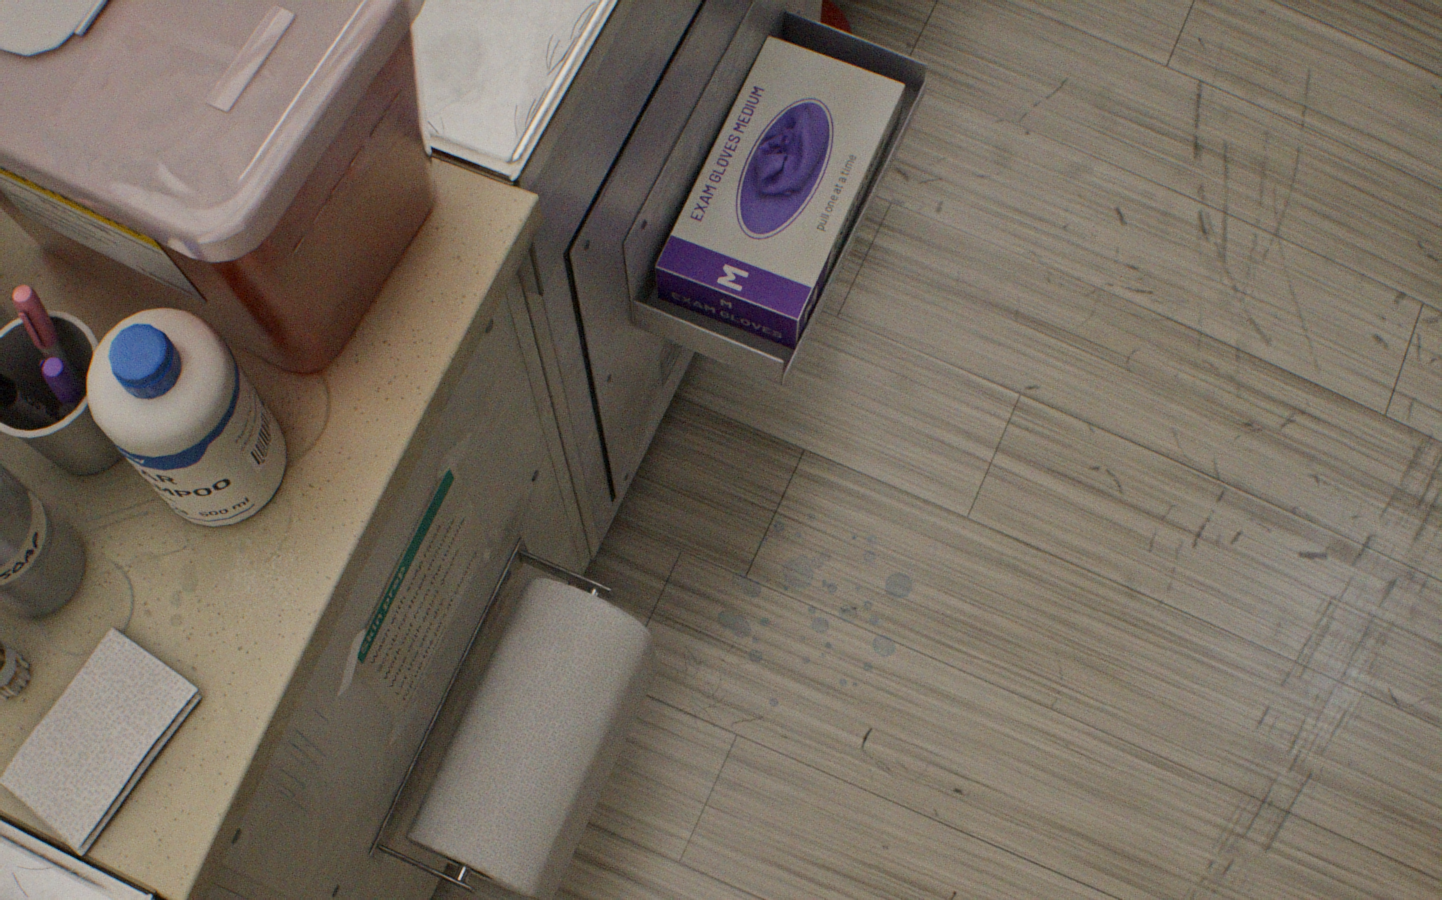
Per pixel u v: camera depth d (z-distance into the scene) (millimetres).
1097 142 2114
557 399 1490
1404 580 2018
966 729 1976
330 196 927
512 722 1489
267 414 1017
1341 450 2046
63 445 998
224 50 855
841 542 2013
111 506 1058
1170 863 1952
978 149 2109
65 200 903
